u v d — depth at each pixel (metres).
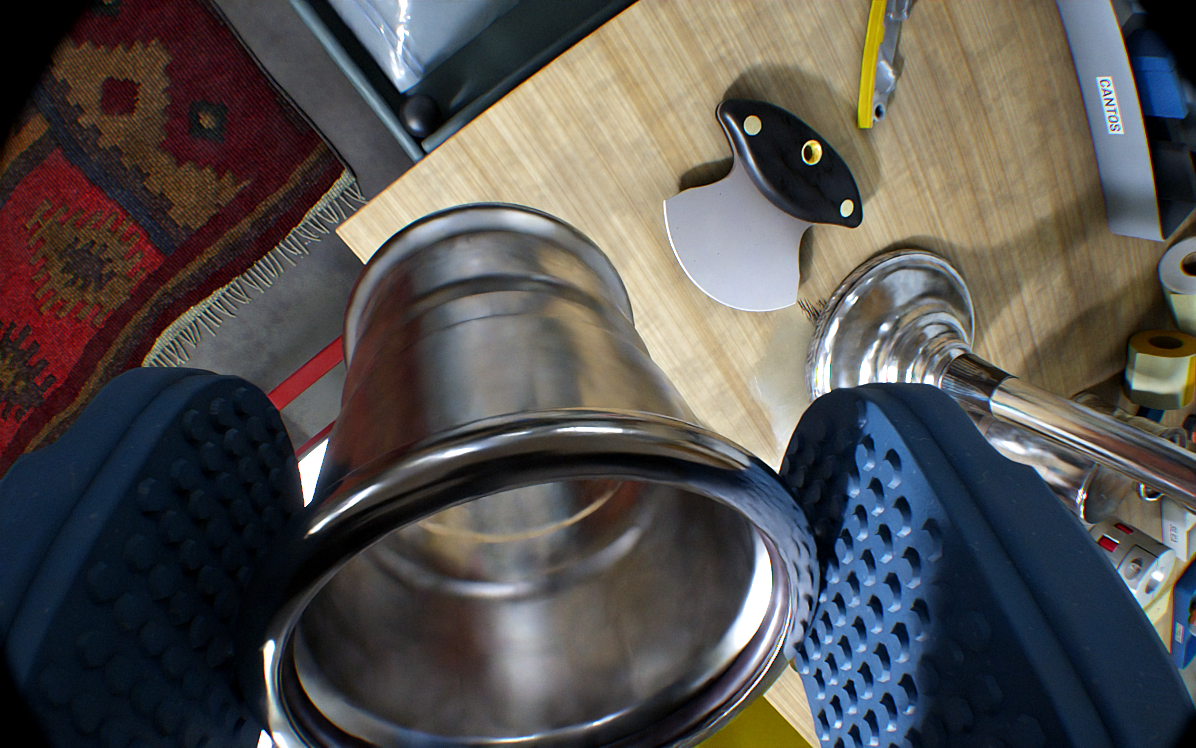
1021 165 0.357
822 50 0.294
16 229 0.861
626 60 0.269
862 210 0.316
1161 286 0.439
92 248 0.921
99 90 0.836
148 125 0.885
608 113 0.276
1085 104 0.354
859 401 0.060
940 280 0.349
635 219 0.298
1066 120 0.356
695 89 0.283
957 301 0.358
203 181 0.946
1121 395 0.478
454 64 0.359
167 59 0.858
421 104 0.330
